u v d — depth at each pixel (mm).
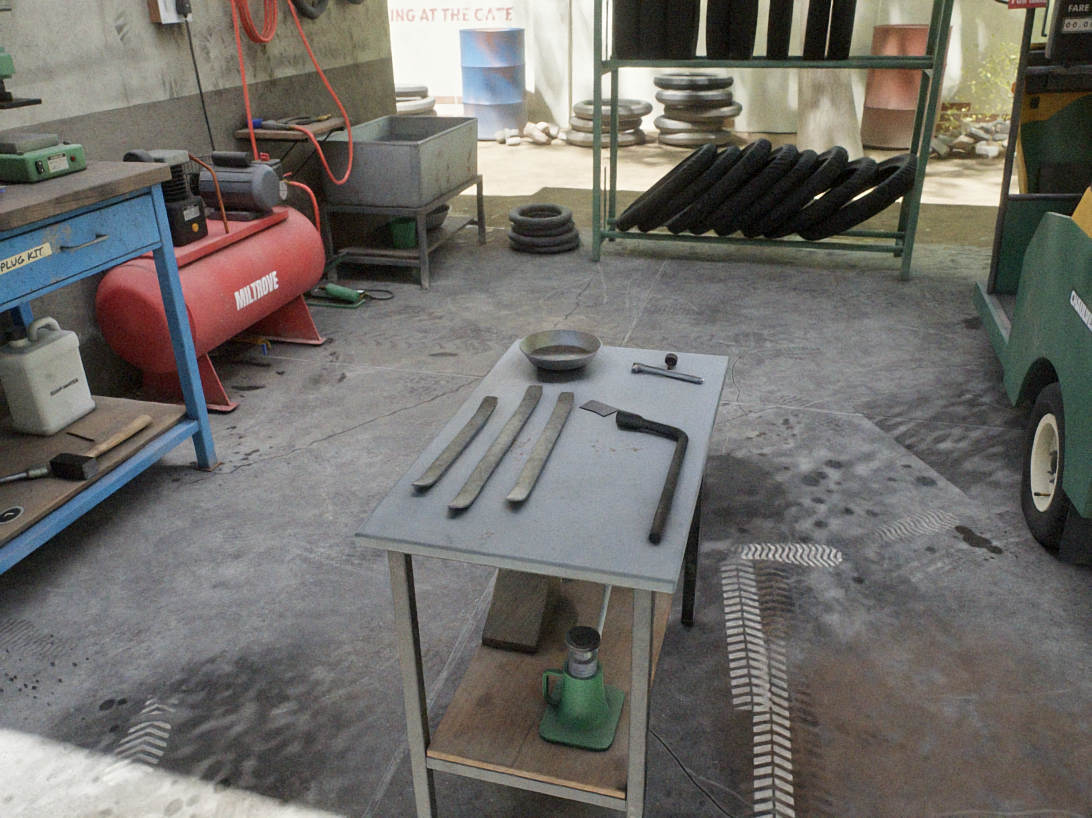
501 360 1670
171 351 2662
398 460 2569
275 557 2144
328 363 3239
